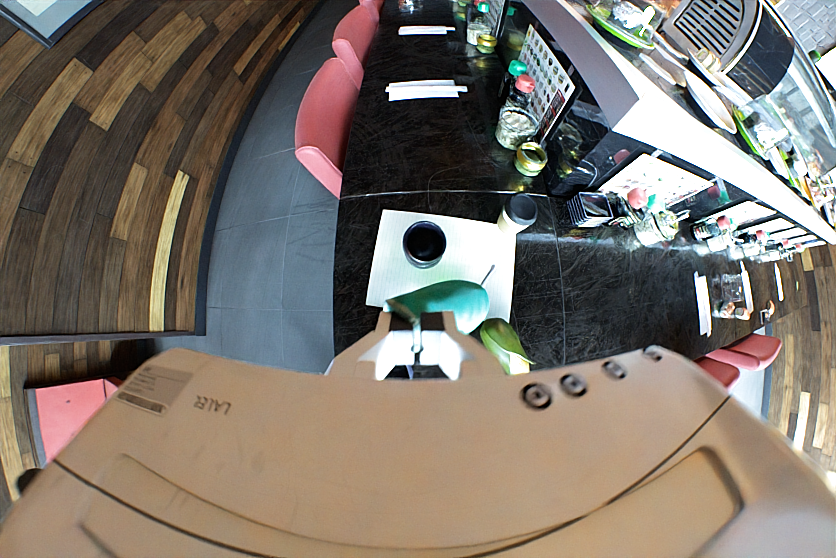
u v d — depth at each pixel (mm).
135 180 565
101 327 426
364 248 469
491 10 491
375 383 50
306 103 413
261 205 1274
